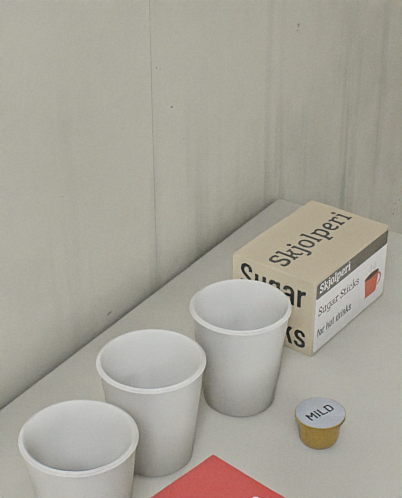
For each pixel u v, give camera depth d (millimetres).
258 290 803
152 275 949
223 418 795
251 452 761
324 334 870
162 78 877
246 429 783
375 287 926
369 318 912
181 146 931
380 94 1282
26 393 821
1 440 772
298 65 1078
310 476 737
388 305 929
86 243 850
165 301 937
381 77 1271
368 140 1288
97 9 780
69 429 682
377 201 1369
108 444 683
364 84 1233
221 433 780
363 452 759
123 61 825
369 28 1203
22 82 732
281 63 1046
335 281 856
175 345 745
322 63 1124
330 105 1169
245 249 876
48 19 737
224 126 985
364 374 841
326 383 832
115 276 899
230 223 1046
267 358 765
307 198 1183
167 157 917
